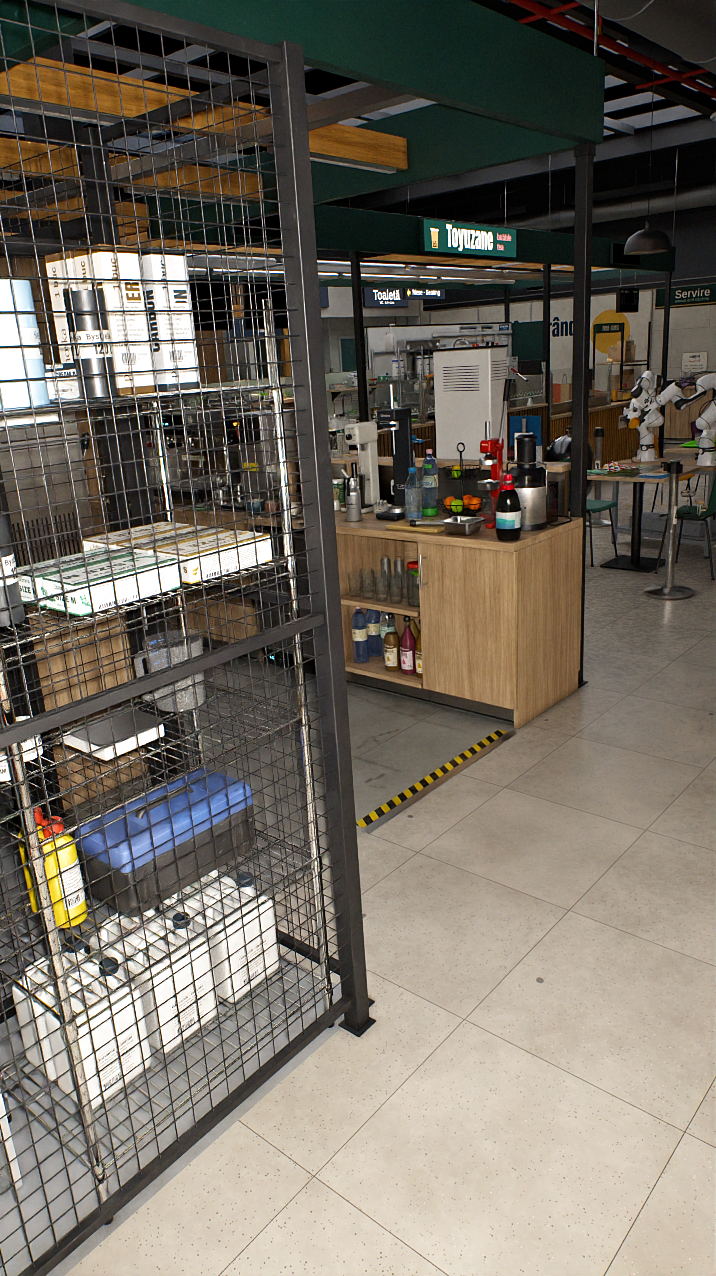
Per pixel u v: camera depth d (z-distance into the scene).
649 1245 1.759
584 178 3.890
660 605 5.911
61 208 5.322
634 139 11.853
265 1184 1.942
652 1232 1.784
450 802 3.523
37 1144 2.079
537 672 4.211
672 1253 1.741
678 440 14.415
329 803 2.173
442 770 3.791
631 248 6.223
